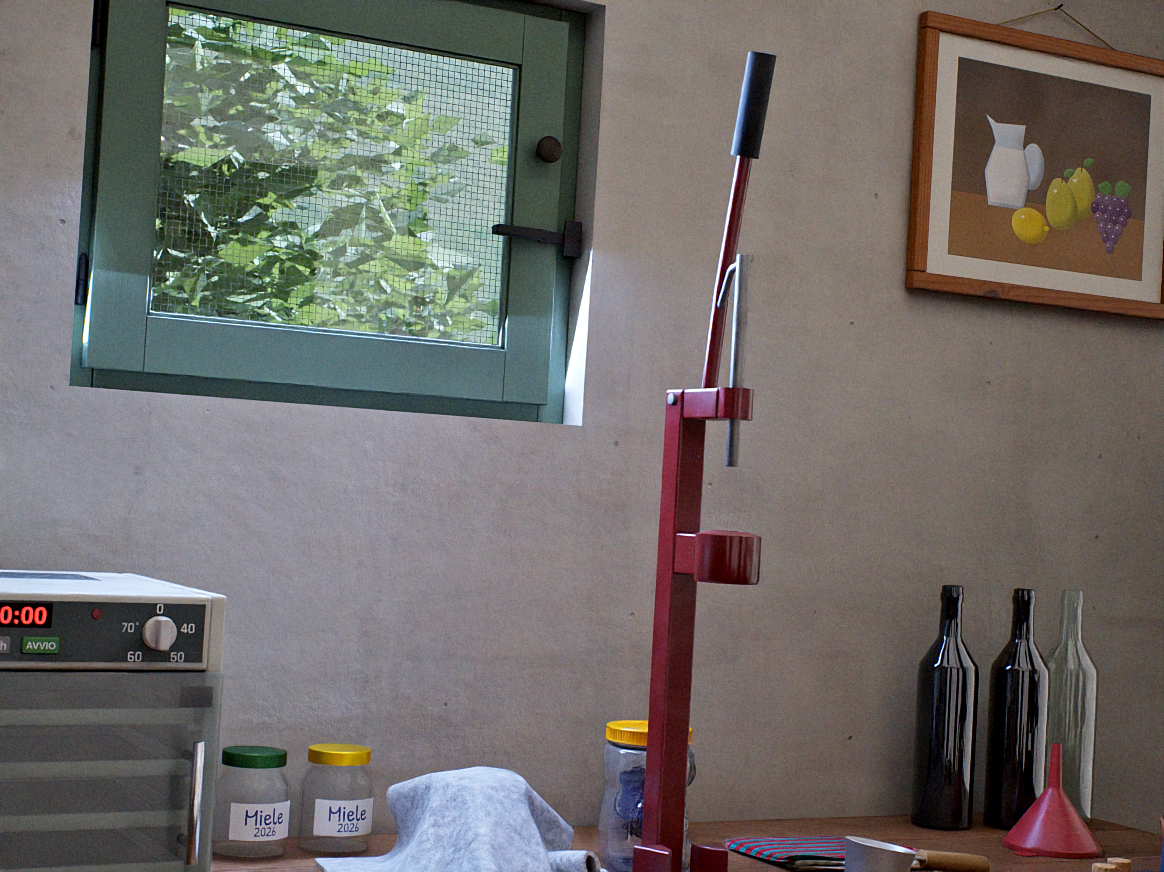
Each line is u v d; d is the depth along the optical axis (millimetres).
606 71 2238
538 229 2198
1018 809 2539
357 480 2087
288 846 1996
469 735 2152
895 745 2441
